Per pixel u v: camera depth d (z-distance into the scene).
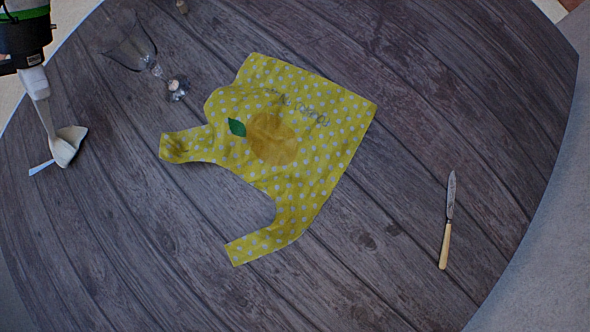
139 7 0.405
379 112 0.356
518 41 0.393
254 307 0.309
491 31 0.394
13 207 0.327
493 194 0.335
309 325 0.305
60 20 1.358
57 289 0.302
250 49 0.376
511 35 0.395
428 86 0.365
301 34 0.381
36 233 0.319
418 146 0.348
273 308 0.309
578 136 0.369
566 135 0.418
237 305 0.309
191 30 0.386
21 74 0.180
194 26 0.388
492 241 0.322
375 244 0.324
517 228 0.324
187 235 0.326
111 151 0.347
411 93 0.363
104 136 0.352
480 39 0.388
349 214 0.331
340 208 0.332
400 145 0.348
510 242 0.320
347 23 0.386
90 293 0.305
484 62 0.378
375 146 0.347
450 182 0.336
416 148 0.347
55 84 0.377
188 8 0.397
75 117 0.360
